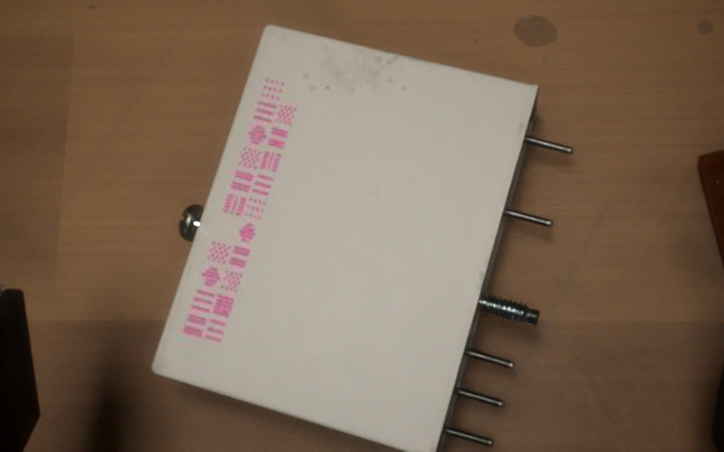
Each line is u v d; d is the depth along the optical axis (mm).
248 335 136
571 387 142
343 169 140
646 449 139
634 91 149
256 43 158
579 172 148
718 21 150
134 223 154
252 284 138
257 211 140
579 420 141
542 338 144
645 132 148
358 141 140
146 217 154
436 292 135
